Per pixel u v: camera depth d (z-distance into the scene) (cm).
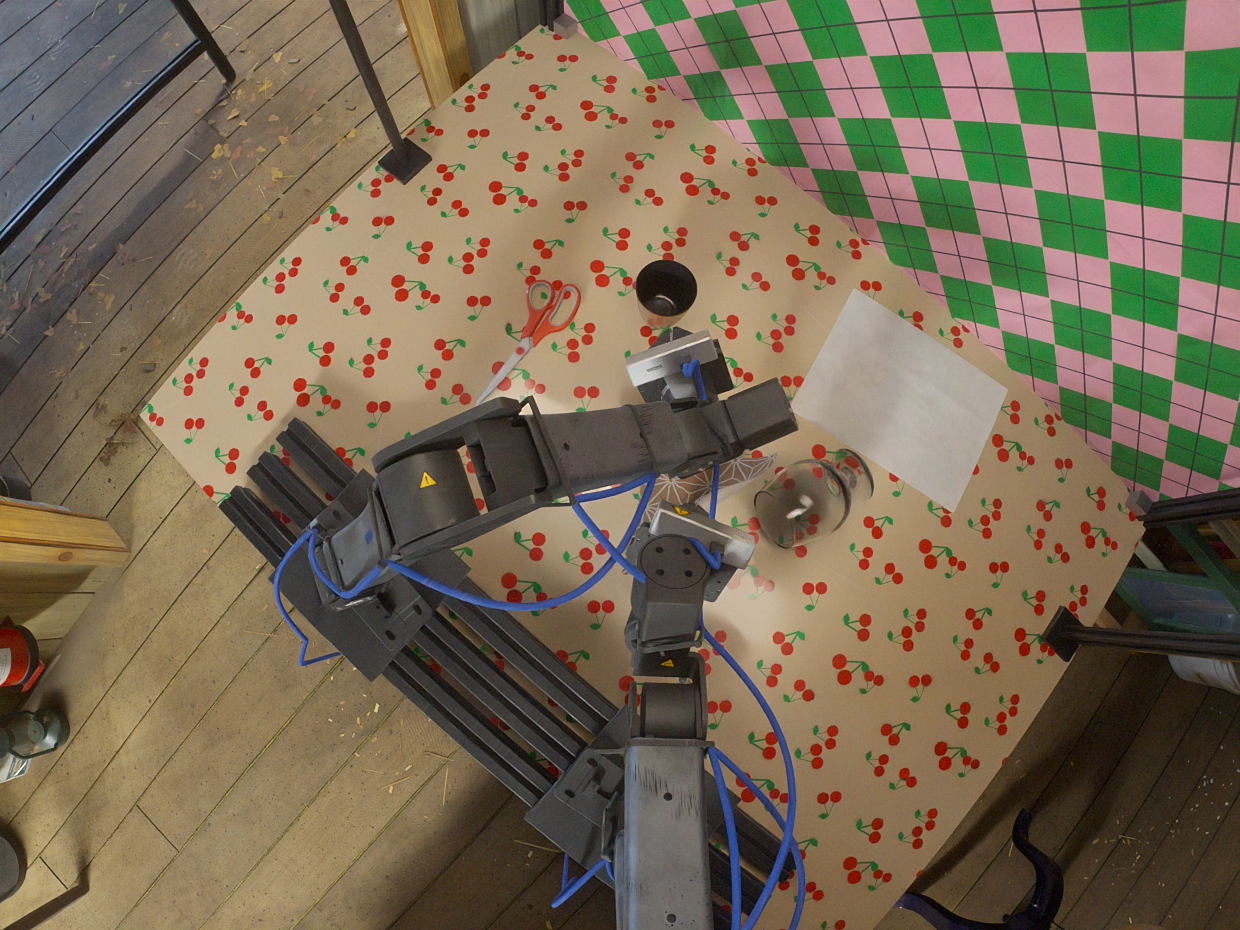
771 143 91.8
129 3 195.4
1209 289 56.4
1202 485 77.5
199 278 179.6
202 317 177.7
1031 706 85.7
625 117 96.3
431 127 94.6
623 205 93.9
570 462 49.2
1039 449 91.5
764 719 84.0
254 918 152.9
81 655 160.6
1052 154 59.8
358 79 192.0
